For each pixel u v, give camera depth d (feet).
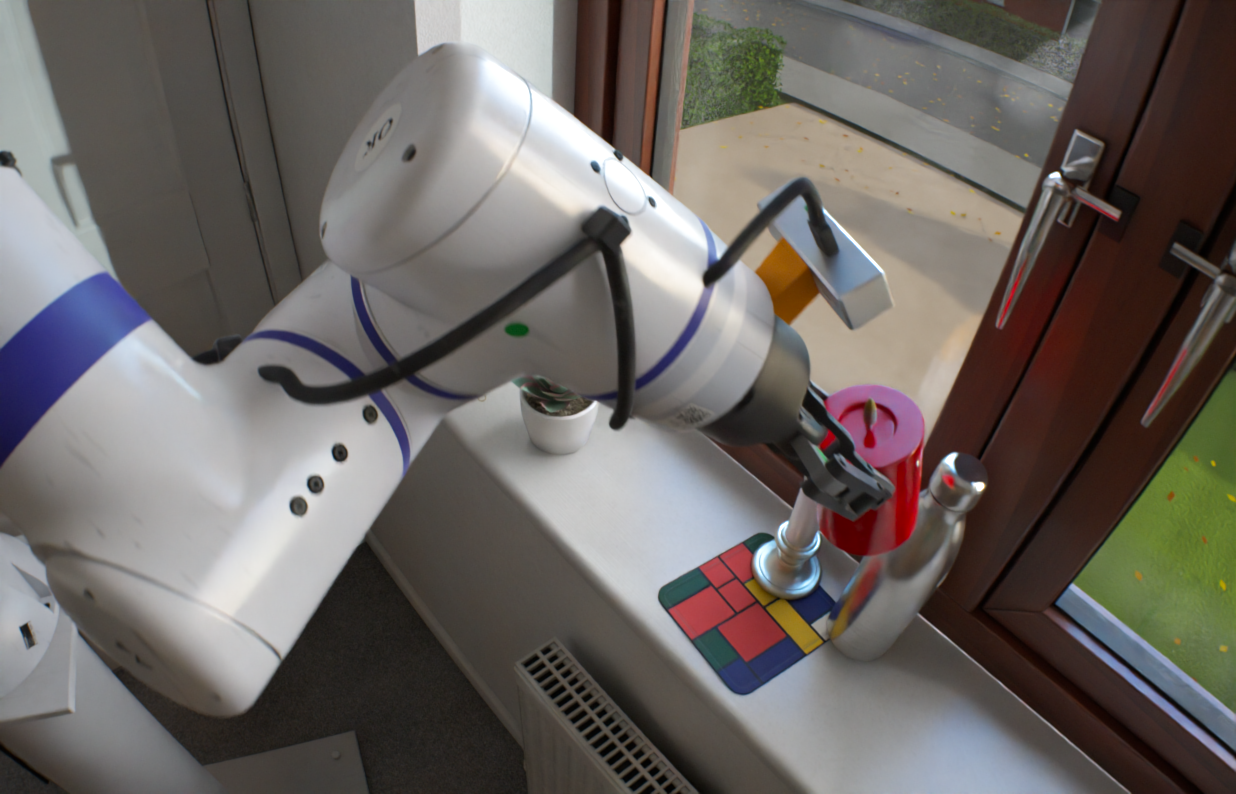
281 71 3.384
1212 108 1.209
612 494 2.823
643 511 2.773
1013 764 2.091
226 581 0.824
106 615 0.768
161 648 0.767
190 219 3.893
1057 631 2.079
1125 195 1.422
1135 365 1.577
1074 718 2.086
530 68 2.583
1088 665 2.024
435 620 5.670
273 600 0.876
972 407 2.042
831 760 2.115
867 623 2.195
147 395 0.825
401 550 5.576
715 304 1.081
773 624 2.449
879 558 2.056
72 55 2.992
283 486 0.918
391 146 0.847
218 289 4.255
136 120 3.392
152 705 5.104
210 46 3.427
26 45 2.824
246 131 3.788
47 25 2.832
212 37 3.408
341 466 0.996
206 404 0.896
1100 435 1.754
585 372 1.061
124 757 2.600
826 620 2.465
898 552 1.981
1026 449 1.905
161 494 0.810
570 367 1.051
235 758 4.904
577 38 2.616
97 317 0.808
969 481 1.782
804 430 1.334
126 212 3.619
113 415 0.787
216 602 0.807
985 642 2.286
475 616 4.656
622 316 0.961
